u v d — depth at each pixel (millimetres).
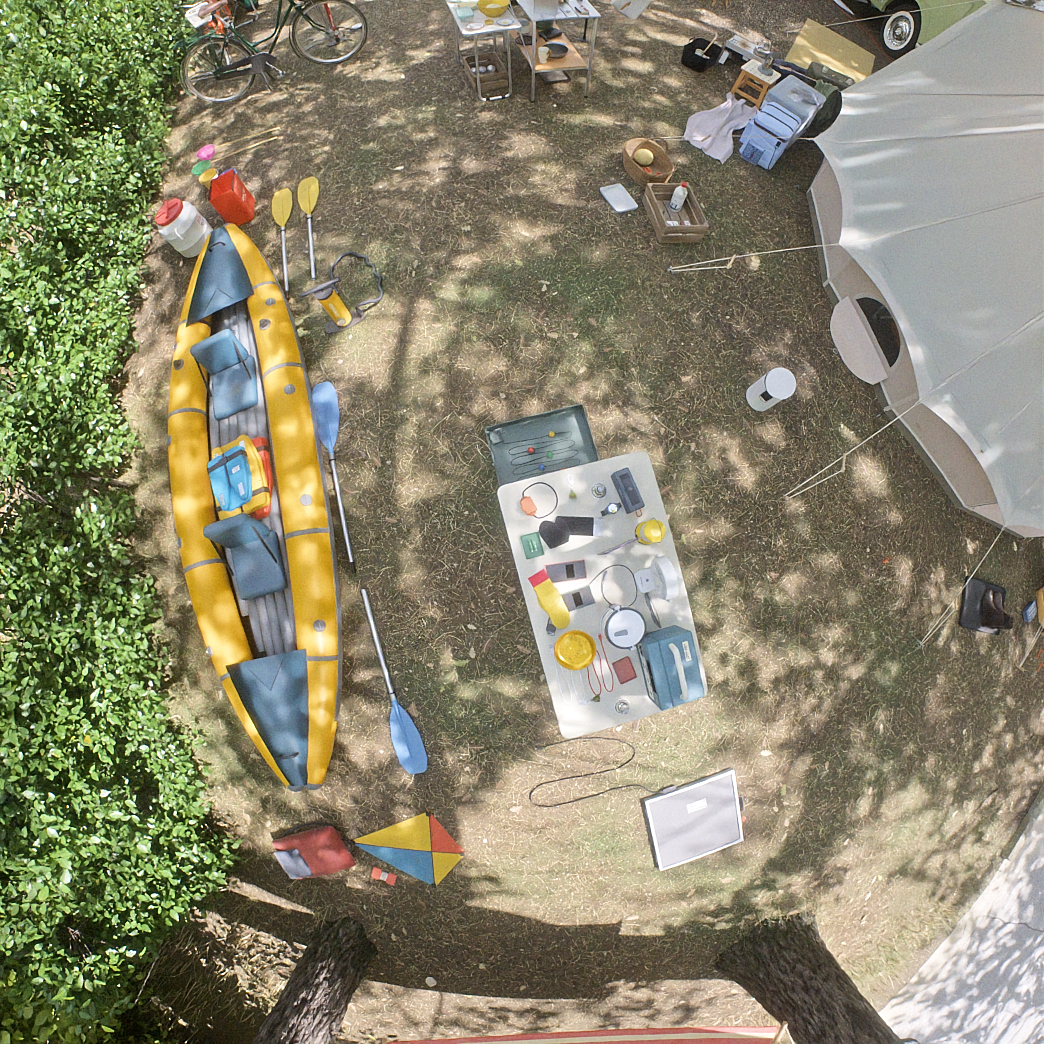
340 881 2258
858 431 2456
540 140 2602
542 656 1673
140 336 2504
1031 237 1278
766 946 2032
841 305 2407
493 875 2269
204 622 2107
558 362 2473
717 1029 1324
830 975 1599
